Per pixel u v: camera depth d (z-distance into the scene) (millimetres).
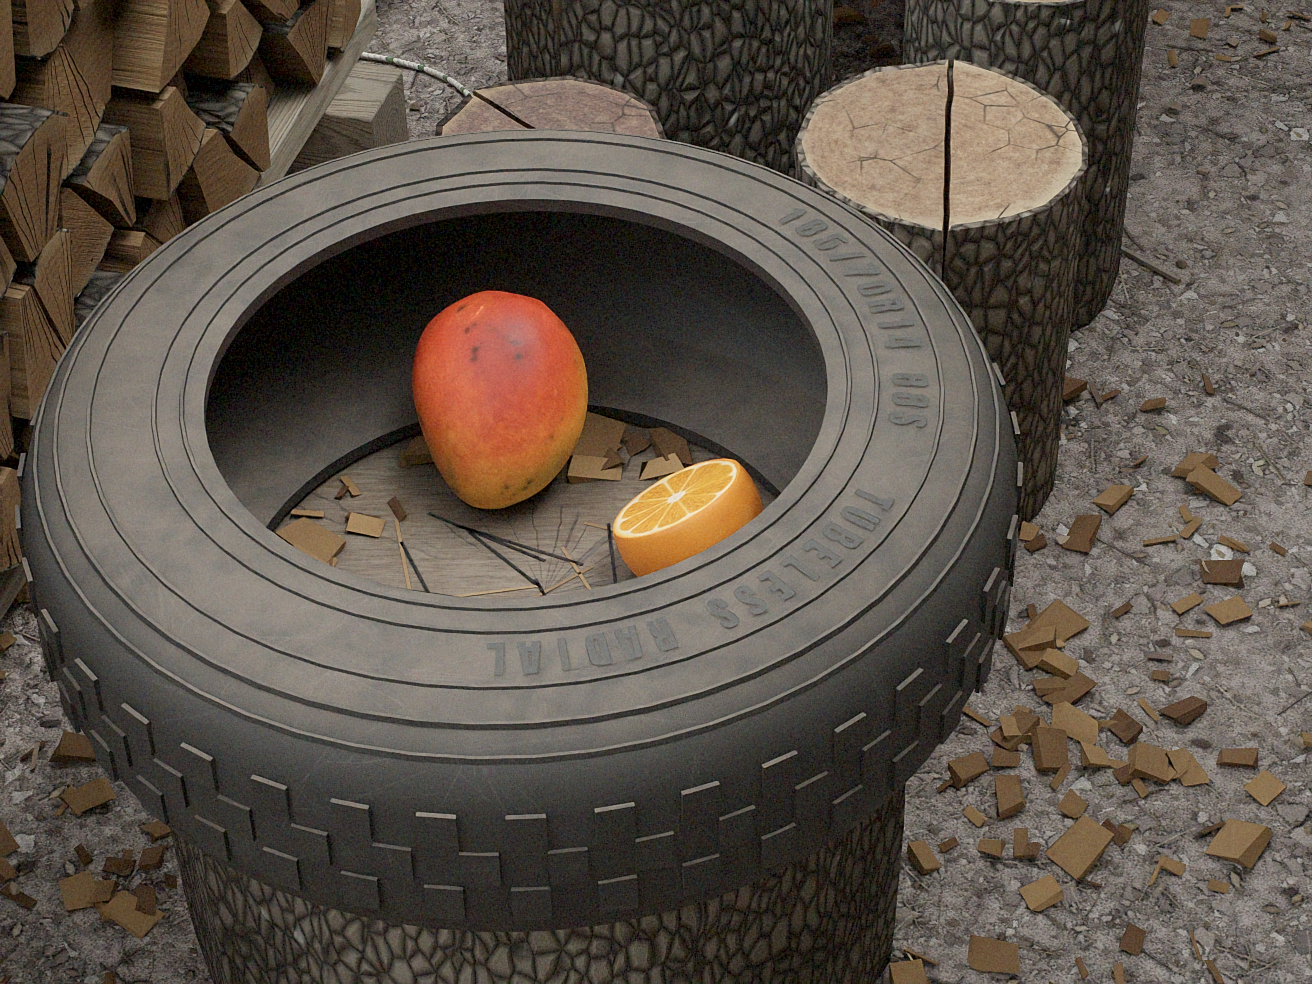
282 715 1554
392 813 1549
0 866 2075
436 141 1936
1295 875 2060
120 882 2072
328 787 1553
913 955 2011
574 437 1908
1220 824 2089
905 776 1667
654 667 1554
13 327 2068
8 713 2202
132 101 2251
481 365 1875
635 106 2244
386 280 2032
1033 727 2158
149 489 1668
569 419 1896
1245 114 2787
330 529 1926
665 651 1563
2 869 2074
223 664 1569
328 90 2650
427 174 1902
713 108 2378
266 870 1617
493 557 1901
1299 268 2600
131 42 2233
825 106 2222
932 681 1644
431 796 1541
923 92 2234
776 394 1996
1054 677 2210
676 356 2030
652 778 1546
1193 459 2390
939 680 1652
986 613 1680
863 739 1606
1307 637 2239
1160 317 2549
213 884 1823
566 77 2276
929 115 2210
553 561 1898
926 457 1682
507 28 2443
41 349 2105
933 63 2265
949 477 1672
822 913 1822
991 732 2171
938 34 2352
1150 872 2065
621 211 1876
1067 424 2441
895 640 1603
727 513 1808
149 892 2059
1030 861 2074
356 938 1743
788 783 1585
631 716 1541
